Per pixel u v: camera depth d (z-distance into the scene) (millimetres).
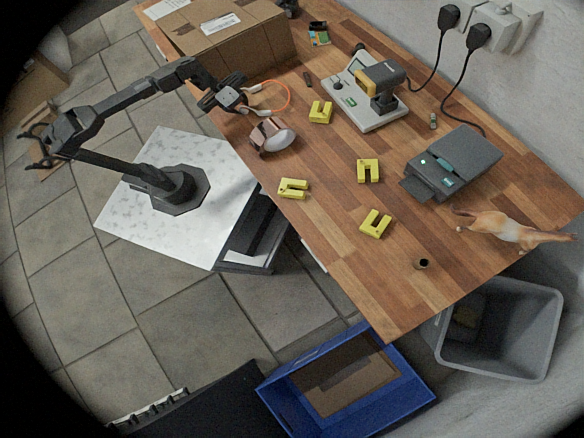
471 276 650
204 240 903
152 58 2141
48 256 1625
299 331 1401
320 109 834
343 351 1335
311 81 872
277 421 1107
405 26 877
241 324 1429
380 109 743
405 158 762
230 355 1379
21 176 1858
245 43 766
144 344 1418
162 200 913
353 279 666
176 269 1548
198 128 1859
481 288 1238
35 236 1680
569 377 760
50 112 1927
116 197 979
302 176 764
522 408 766
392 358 1325
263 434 960
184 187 899
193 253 891
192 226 922
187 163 1004
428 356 1321
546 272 1128
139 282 1535
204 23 755
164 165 1008
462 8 567
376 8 916
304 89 863
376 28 997
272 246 1406
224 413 885
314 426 1199
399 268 667
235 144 813
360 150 779
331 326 1400
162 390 1332
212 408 857
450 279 651
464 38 727
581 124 610
